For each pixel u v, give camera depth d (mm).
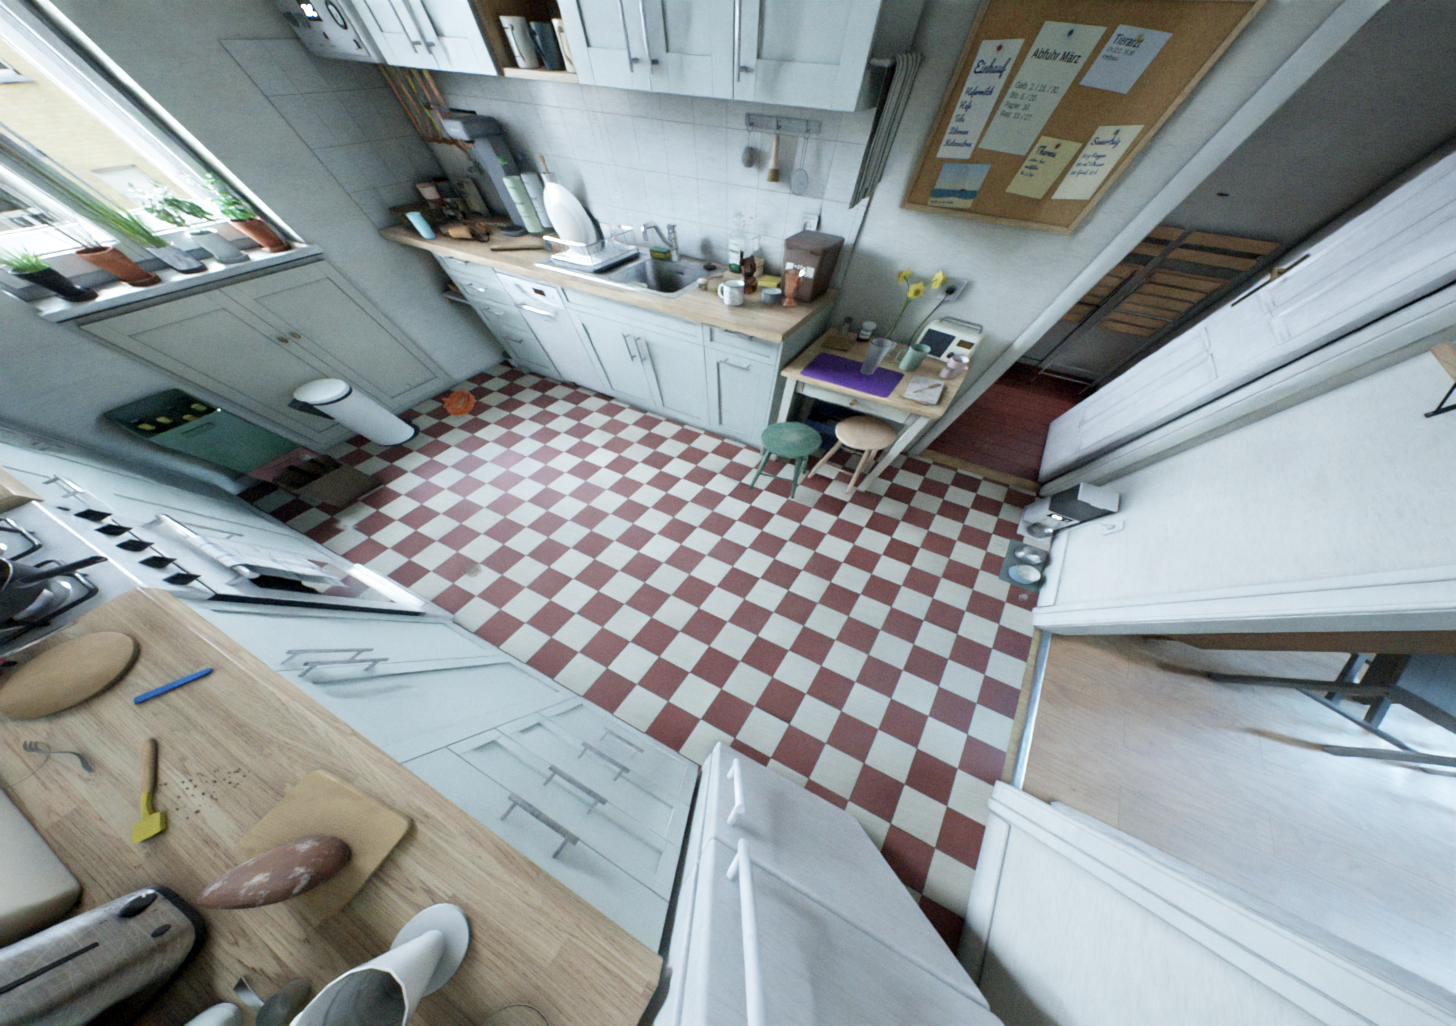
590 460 2022
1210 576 1041
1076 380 2385
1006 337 1328
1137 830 1145
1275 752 1278
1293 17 648
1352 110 1296
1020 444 2182
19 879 416
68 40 1046
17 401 1234
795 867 658
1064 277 1105
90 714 538
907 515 1850
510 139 1462
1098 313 2131
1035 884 937
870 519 1830
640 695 1336
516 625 1476
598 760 874
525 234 1688
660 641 1452
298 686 627
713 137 1167
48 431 1313
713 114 1115
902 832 1129
